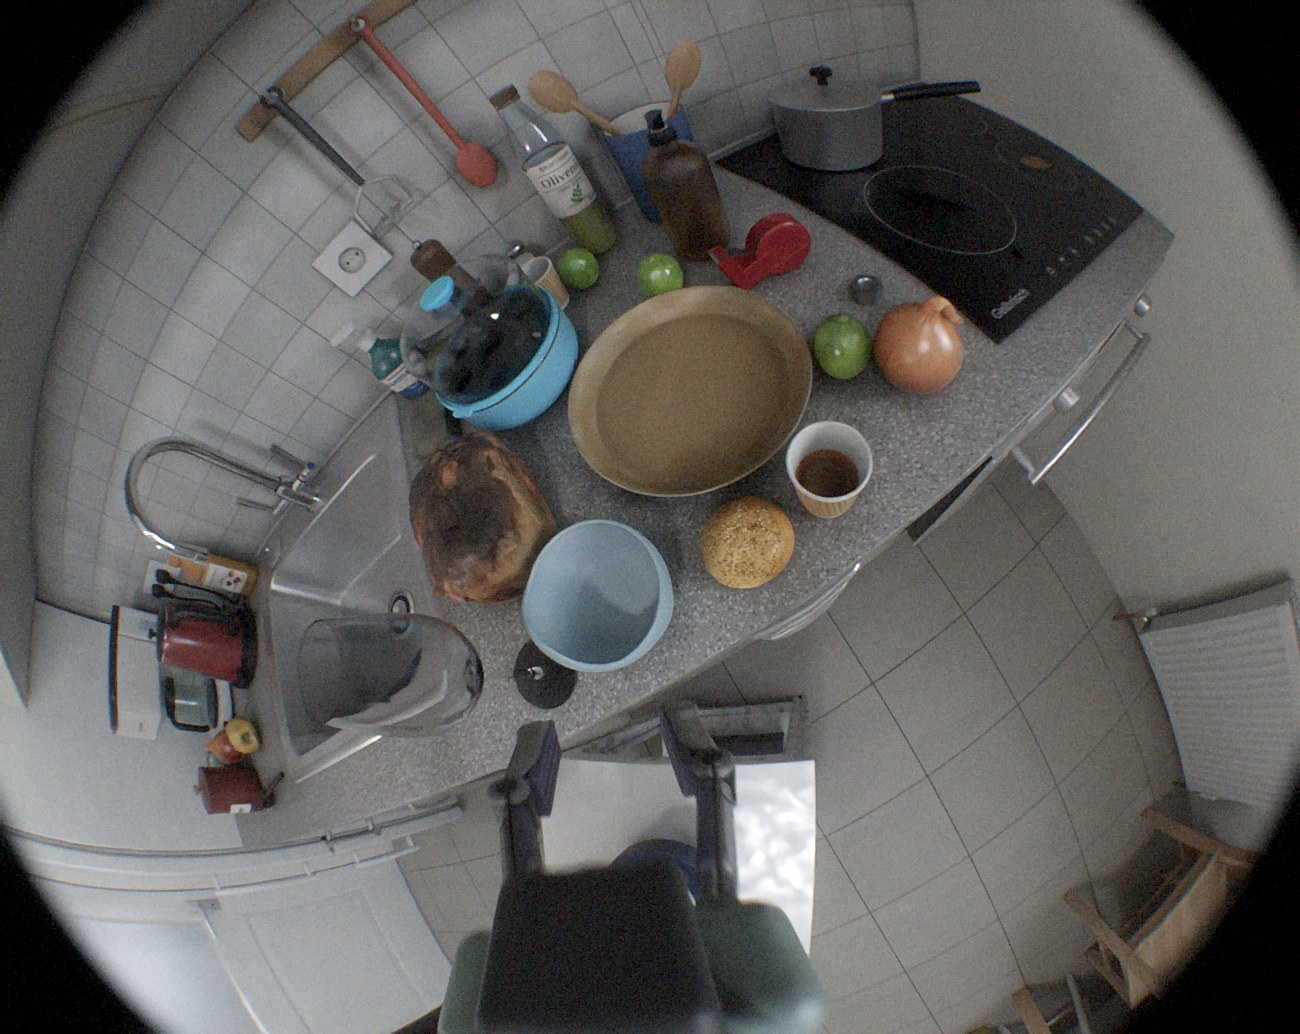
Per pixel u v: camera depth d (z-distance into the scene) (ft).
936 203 1.187
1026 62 0.703
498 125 1.258
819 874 2.816
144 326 0.903
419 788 1.267
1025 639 2.787
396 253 1.520
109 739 1.092
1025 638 2.790
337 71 0.714
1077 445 2.399
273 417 1.749
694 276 1.505
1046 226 0.964
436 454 1.319
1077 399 1.042
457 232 1.596
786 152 1.495
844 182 1.381
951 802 2.600
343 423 2.064
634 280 1.616
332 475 2.080
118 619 1.383
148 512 1.491
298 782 1.547
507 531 1.097
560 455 1.460
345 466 2.039
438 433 1.608
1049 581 2.820
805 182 1.454
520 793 0.308
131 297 0.763
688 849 1.409
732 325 1.342
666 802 1.551
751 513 1.039
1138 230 0.740
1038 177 1.013
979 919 1.921
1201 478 1.100
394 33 0.699
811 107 1.148
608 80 1.251
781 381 1.214
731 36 1.167
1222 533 0.954
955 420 0.998
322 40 0.554
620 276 1.656
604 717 1.156
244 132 0.665
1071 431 1.279
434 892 4.014
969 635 3.044
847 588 3.628
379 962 2.741
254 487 1.967
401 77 0.834
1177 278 0.749
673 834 1.491
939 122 1.310
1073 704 2.351
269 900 2.271
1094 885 1.356
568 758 1.768
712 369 1.316
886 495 1.025
